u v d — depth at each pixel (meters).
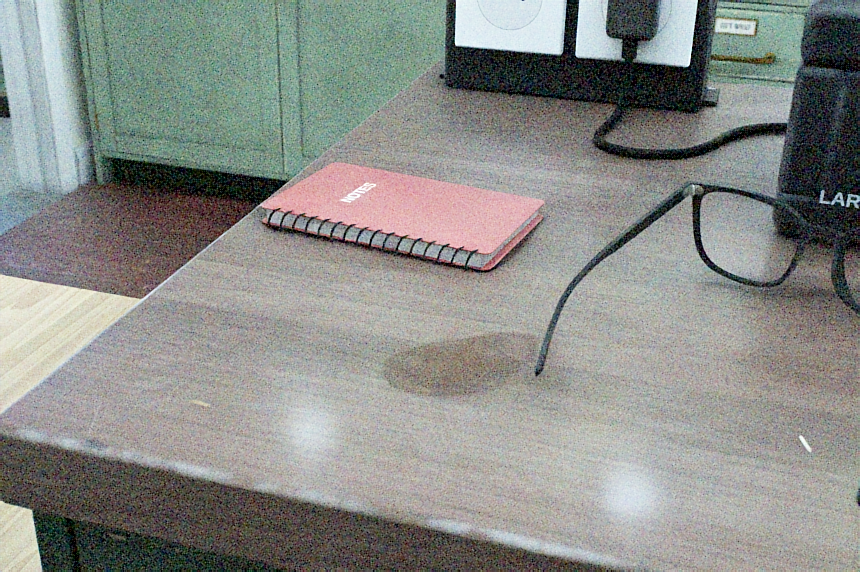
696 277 0.566
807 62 0.566
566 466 0.416
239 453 0.421
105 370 0.475
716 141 0.748
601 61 0.827
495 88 0.862
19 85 3.005
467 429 0.437
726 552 0.373
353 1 2.741
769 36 2.183
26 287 1.174
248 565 0.433
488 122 0.795
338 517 0.398
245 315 0.522
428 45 2.728
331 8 2.767
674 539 0.378
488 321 0.520
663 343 0.503
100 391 0.460
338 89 2.854
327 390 0.462
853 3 0.550
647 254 0.591
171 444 0.426
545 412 0.449
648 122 0.800
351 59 2.808
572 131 0.779
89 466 0.427
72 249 2.803
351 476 0.408
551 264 0.578
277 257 0.582
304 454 0.421
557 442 0.430
